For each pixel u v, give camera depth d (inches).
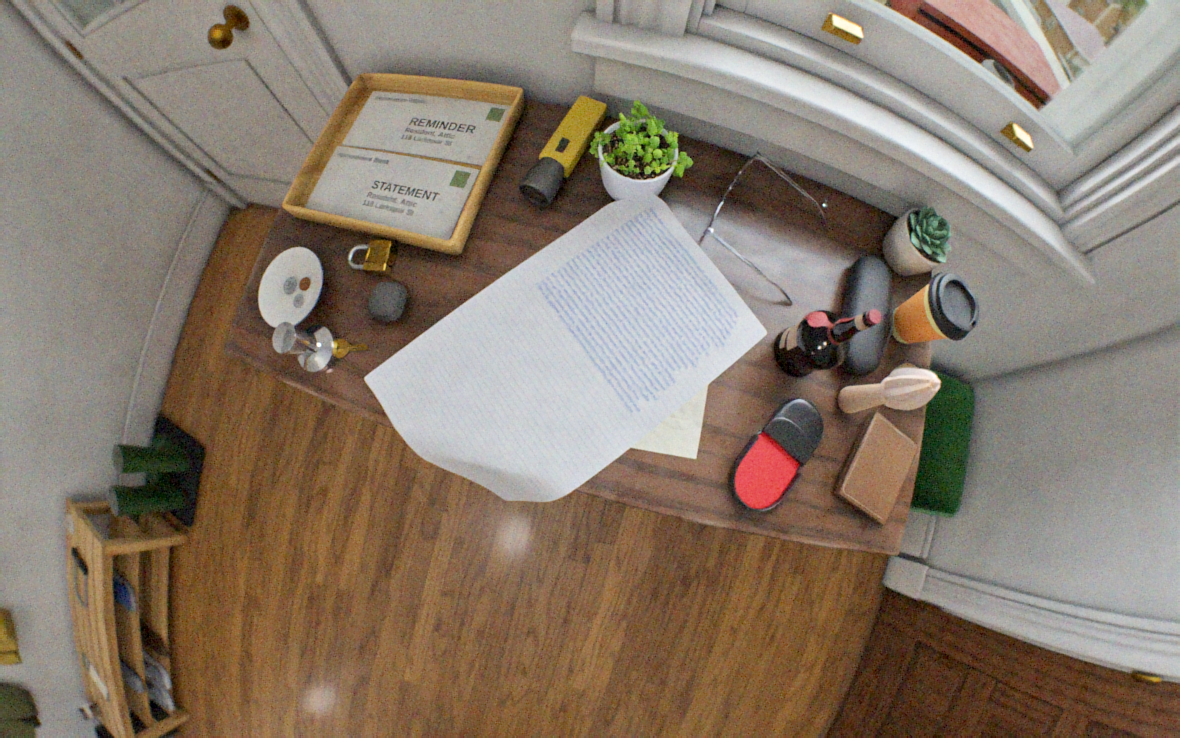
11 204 15.20
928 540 39.37
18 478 18.62
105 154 28.22
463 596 44.25
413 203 19.79
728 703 41.08
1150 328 14.15
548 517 46.56
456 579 44.70
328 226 19.89
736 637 43.26
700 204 20.24
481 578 44.81
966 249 21.27
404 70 22.25
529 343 18.61
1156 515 10.15
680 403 18.12
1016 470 29.46
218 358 49.79
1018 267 19.77
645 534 46.22
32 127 14.91
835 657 42.04
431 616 43.53
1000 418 34.01
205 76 23.71
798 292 19.34
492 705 40.97
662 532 46.27
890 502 16.48
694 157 20.86
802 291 19.36
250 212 54.95
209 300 51.72
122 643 29.34
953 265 23.44
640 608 44.26
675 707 41.12
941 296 14.68
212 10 16.14
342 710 39.43
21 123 12.94
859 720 35.04
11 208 15.35
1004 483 30.67
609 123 21.25
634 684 41.96
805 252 19.81
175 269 46.86
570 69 20.01
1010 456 30.94
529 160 20.68
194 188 46.55
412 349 18.33
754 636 43.23
